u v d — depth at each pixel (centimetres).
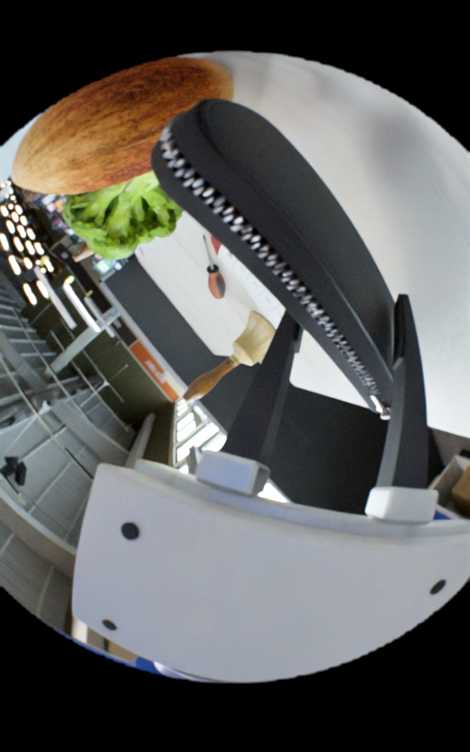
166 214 27.3
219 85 7.3
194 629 5.1
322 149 10.6
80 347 1165.0
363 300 9.0
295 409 147.0
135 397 1563.3
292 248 7.2
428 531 6.1
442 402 16.6
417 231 10.1
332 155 10.5
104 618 5.5
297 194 6.7
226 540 6.4
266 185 5.8
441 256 9.7
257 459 8.8
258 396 9.8
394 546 5.2
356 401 31.5
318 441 150.9
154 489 7.5
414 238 10.6
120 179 11.2
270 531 6.2
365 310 9.1
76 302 696.2
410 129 5.2
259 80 7.8
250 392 10.0
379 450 160.3
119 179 11.2
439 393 16.4
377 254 13.8
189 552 6.4
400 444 7.7
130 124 7.2
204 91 7.2
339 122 8.0
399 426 8.2
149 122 7.5
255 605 5.3
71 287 1450.9
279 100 8.9
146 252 86.6
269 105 9.7
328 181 12.4
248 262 8.3
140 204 25.2
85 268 1455.2
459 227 7.5
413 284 12.9
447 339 12.9
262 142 5.9
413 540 5.7
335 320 9.2
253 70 6.9
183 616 5.4
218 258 36.9
